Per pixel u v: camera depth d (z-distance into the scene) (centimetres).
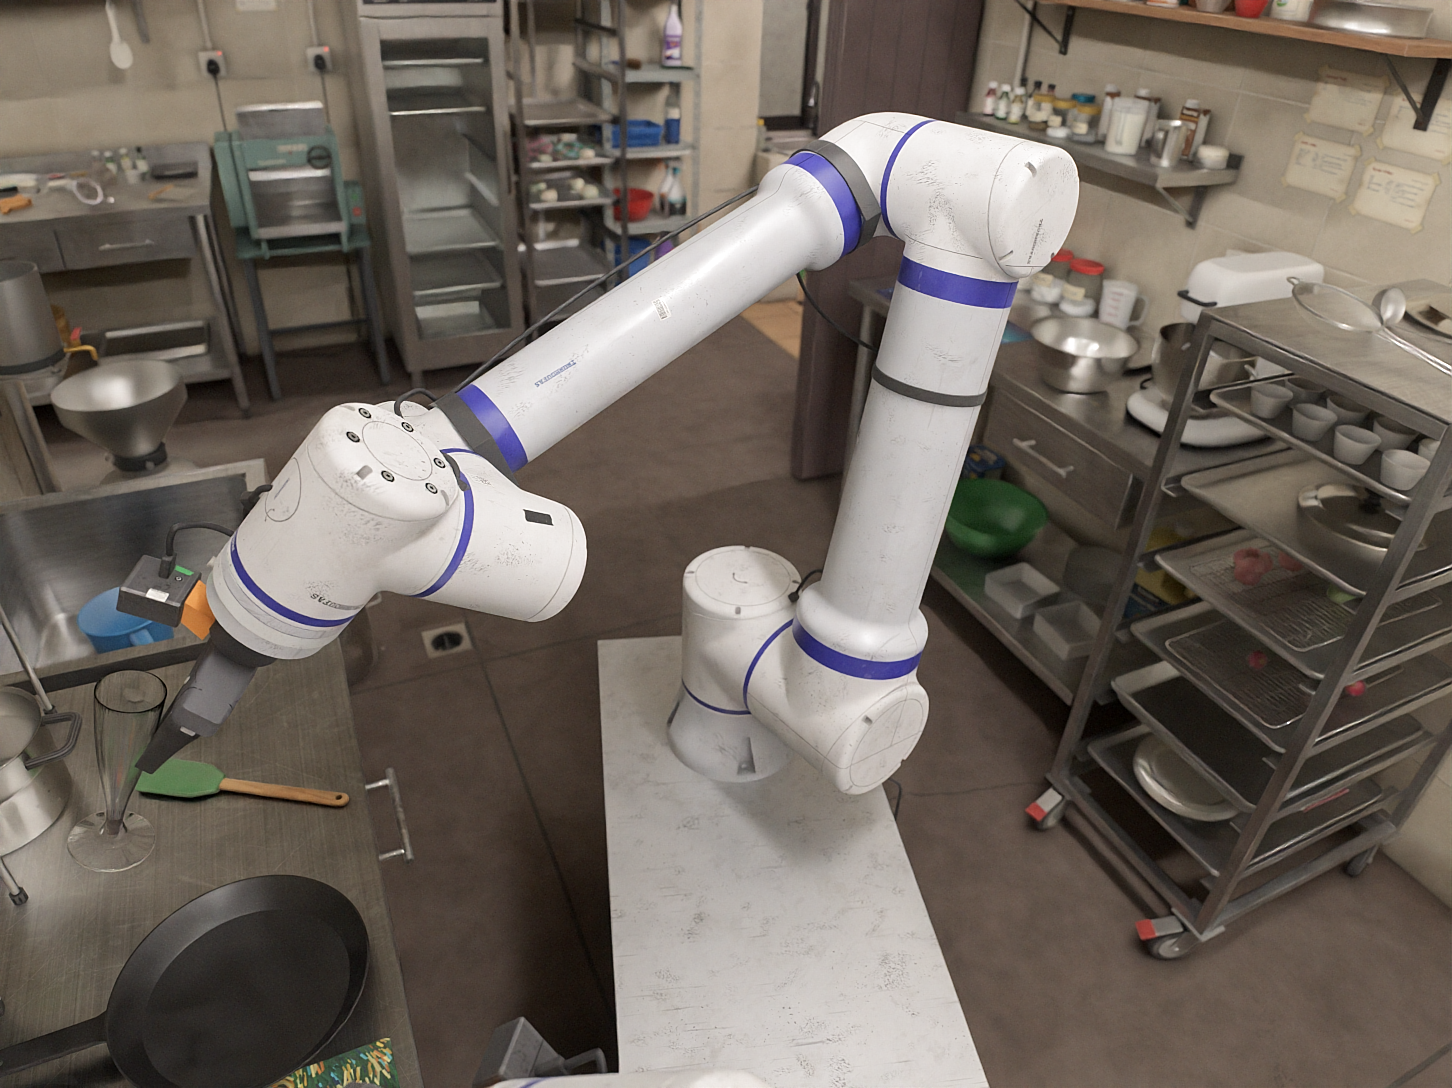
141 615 64.8
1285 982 183.0
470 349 390.4
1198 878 203.8
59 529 169.5
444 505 62.4
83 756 117.9
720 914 114.7
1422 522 125.5
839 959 110.1
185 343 369.2
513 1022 54.1
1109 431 195.7
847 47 262.3
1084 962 186.2
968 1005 178.0
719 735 130.4
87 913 99.3
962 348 91.2
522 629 267.7
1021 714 245.8
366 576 62.4
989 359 93.6
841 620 106.3
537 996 176.6
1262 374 194.8
